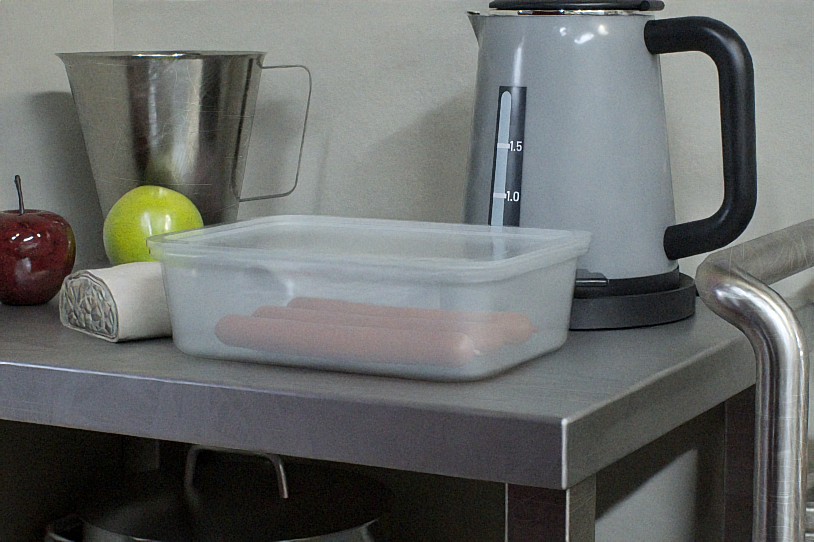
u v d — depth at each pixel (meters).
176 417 1.127
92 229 1.688
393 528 1.622
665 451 1.495
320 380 1.110
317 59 1.601
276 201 1.638
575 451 1.019
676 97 1.455
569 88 1.275
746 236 1.442
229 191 1.520
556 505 1.051
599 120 1.277
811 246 0.997
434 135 1.558
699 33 1.277
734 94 1.271
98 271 1.263
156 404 1.132
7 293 1.374
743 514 1.400
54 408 1.170
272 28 1.618
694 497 1.488
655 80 1.307
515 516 1.064
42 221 1.372
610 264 1.281
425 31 1.550
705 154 1.450
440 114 1.553
